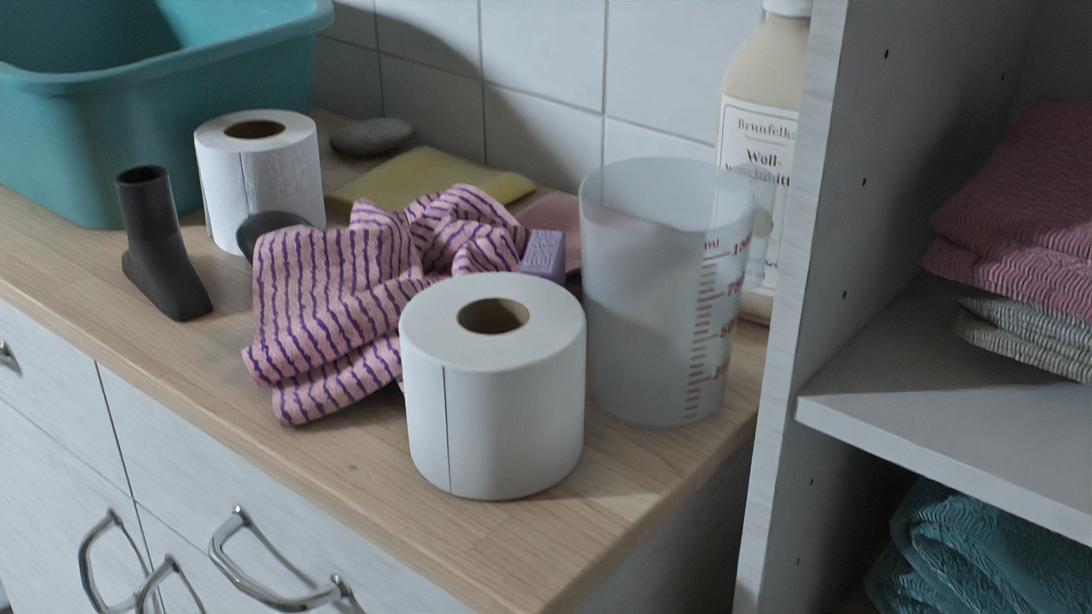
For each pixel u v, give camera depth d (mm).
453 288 641
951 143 599
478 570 570
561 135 979
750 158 724
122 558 994
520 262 748
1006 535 557
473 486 611
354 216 808
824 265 499
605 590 618
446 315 614
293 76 974
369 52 1106
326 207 962
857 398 523
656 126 903
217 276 850
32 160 909
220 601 871
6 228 924
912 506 579
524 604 549
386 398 706
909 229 590
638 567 647
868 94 470
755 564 589
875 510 757
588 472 641
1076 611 551
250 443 669
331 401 672
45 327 822
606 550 584
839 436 518
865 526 749
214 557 724
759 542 580
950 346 564
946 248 512
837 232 498
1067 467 477
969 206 514
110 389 832
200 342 765
